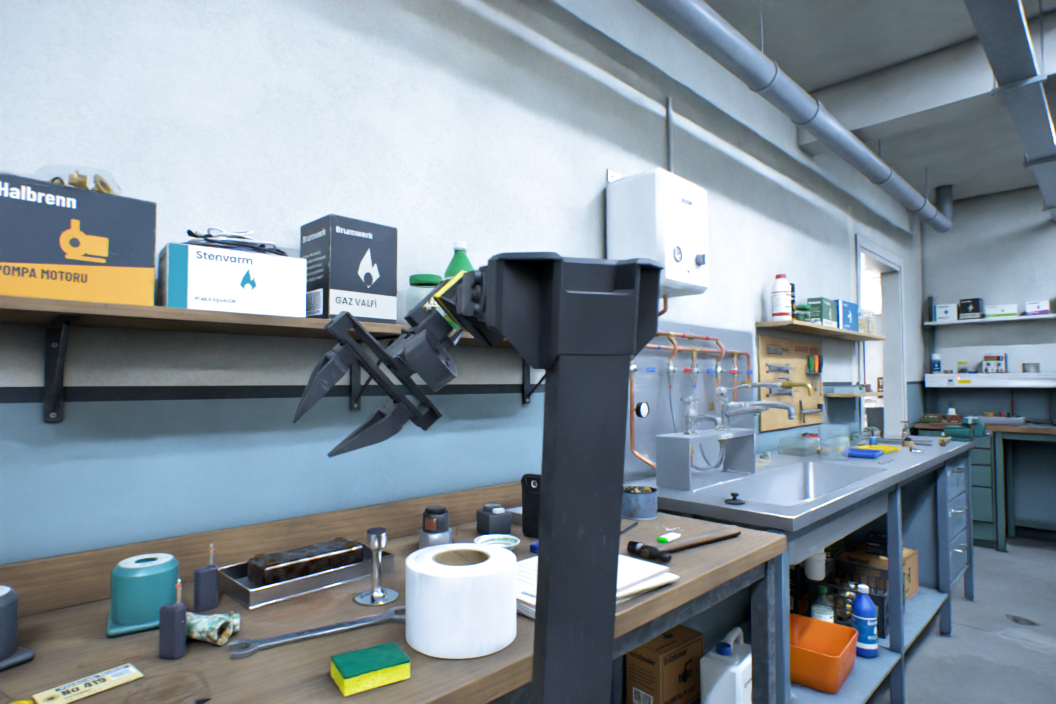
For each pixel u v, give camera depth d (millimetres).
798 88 2311
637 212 1797
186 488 1039
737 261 2565
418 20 1415
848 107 2922
